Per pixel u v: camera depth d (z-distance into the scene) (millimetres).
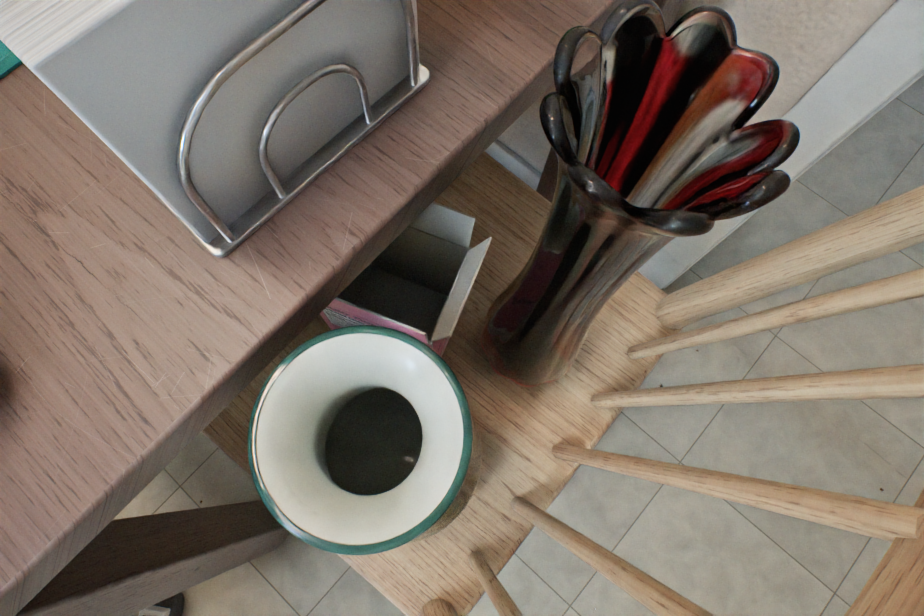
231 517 701
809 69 560
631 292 580
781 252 395
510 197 611
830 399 275
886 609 173
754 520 944
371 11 242
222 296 269
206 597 911
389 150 292
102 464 247
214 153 231
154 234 279
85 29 158
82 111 174
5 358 261
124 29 166
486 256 592
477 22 316
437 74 306
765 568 923
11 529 240
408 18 254
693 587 915
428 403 260
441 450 250
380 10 246
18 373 259
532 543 934
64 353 261
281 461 248
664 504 951
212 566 625
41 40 156
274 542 867
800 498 231
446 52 310
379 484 518
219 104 214
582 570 922
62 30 157
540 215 605
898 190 1120
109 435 251
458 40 312
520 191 613
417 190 287
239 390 280
